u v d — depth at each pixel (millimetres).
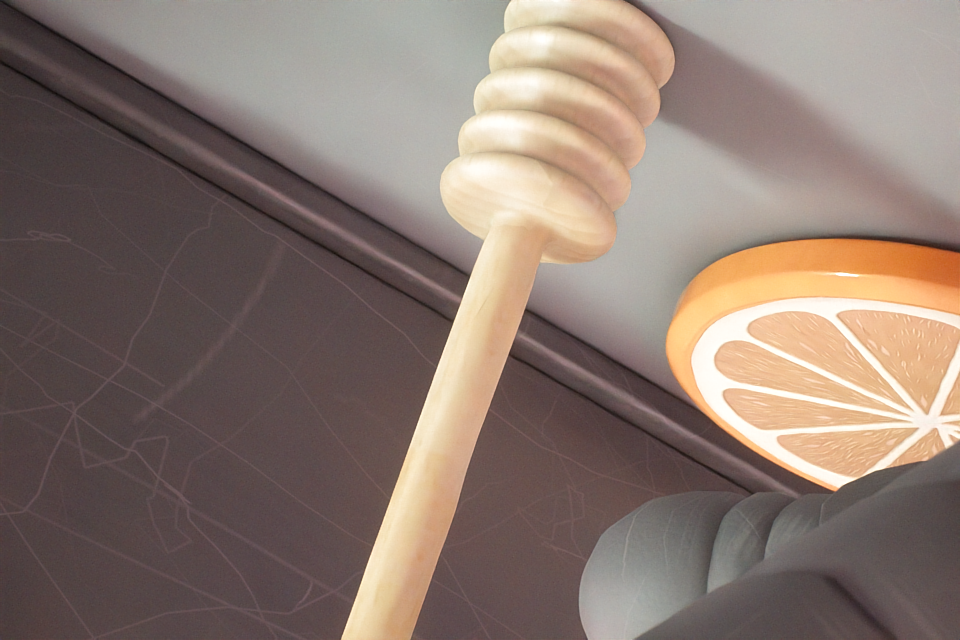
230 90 278
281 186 292
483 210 222
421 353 305
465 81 253
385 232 300
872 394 279
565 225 219
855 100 227
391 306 304
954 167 233
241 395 289
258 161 291
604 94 219
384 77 260
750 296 263
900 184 240
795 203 253
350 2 245
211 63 273
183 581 280
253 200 294
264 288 294
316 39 257
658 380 320
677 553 123
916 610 67
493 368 214
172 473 282
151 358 283
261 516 288
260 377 291
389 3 242
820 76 225
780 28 219
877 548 69
